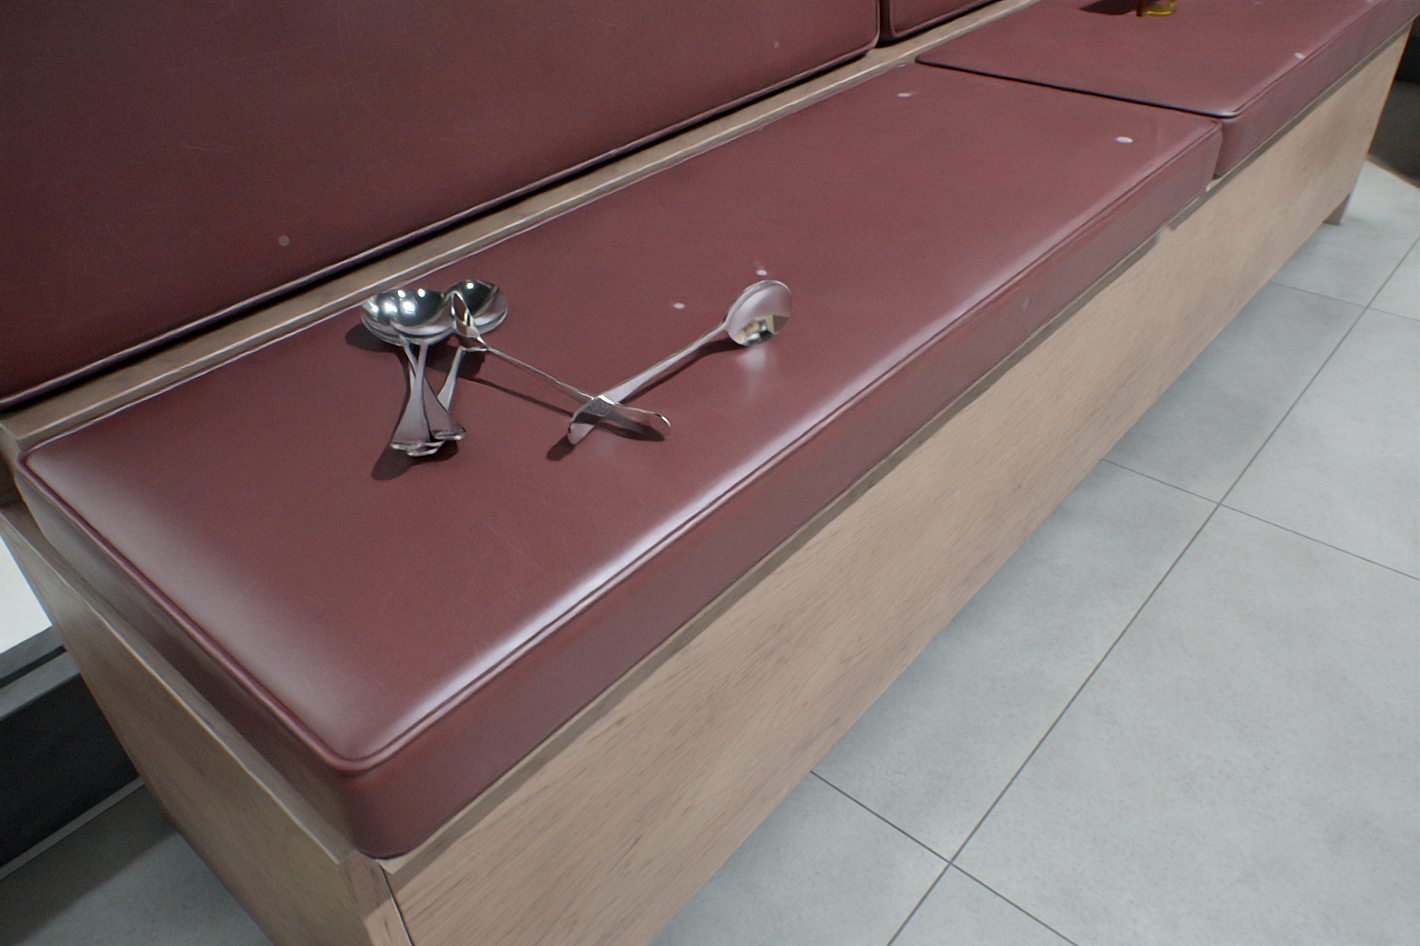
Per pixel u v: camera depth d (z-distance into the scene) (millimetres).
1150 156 880
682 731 662
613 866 660
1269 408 1355
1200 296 1246
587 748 584
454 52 752
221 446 582
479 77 774
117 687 693
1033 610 1079
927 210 805
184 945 821
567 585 482
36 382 618
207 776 606
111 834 905
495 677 445
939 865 851
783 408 592
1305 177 1440
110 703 770
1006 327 725
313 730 425
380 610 472
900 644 908
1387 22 1297
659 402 598
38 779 877
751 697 720
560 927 637
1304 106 1150
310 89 682
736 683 695
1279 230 1441
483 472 552
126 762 936
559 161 853
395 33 712
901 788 911
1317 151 1436
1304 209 1515
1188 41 1145
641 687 604
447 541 507
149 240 636
